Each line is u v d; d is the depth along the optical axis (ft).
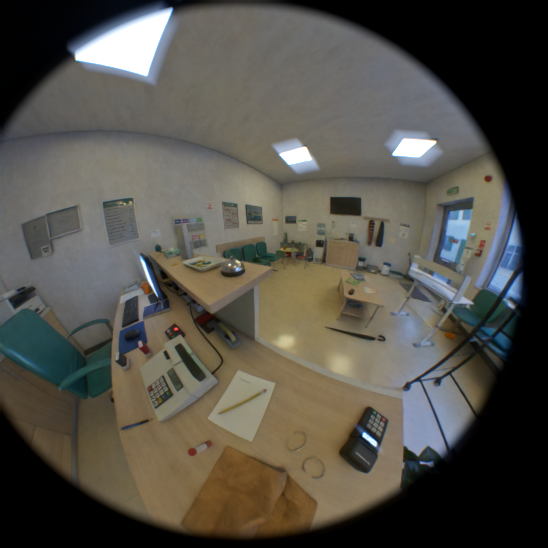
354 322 3.607
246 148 4.988
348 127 1.767
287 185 11.137
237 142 4.356
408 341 1.524
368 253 7.867
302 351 3.134
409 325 2.004
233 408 0.667
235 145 4.633
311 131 2.864
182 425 0.448
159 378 0.818
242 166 6.850
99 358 1.315
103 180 1.949
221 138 3.888
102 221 2.469
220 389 0.890
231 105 1.819
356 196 6.896
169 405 0.566
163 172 3.610
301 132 3.111
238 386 0.914
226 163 5.838
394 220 5.036
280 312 5.233
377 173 4.152
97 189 1.914
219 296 0.851
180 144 3.498
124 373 0.812
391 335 2.203
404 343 1.584
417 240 3.733
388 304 3.694
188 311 2.298
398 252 5.499
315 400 0.620
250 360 1.252
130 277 3.763
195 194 5.142
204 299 0.821
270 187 10.087
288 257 13.707
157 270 4.664
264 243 10.449
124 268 3.519
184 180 4.468
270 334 4.089
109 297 3.097
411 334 1.639
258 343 1.503
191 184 4.801
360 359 2.101
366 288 3.655
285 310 5.318
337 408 0.452
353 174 5.837
